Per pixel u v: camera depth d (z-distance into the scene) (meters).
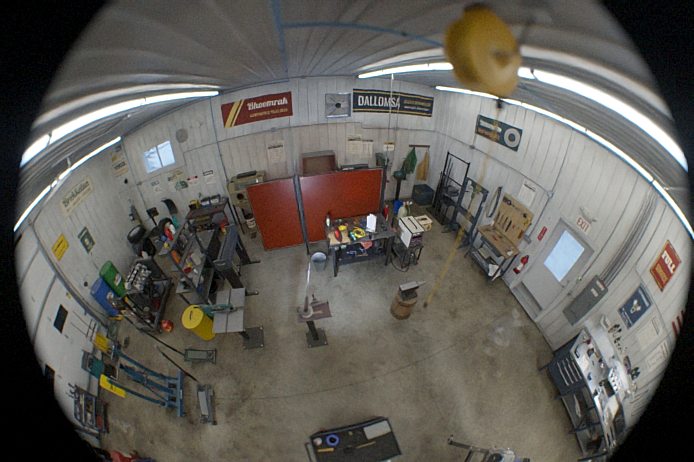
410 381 2.348
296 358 2.617
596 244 1.484
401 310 3.023
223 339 2.675
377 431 1.282
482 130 3.533
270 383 2.245
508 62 0.386
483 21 0.281
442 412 1.894
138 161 2.912
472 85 0.551
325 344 2.828
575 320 1.746
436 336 2.906
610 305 1.076
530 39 0.322
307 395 2.173
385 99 4.254
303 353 2.694
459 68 0.499
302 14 0.544
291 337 2.891
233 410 1.774
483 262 3.898
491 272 3.602
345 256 3.993
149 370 1.421
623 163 0.725
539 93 1.081
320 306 2.407
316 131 4.391
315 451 1.092
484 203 3.805
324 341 2.867
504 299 3.340
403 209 3.925
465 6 0.319
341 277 3.916
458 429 1.622
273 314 3.195
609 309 1.081
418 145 5.324
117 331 1.917
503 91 0.468
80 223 1.421
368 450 1.121
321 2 0.434
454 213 4.763
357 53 1.499
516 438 1.151
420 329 3.031
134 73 0.343
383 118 4.603
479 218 4.343
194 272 2.621
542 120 2.046
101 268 2.101
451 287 3.692
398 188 5.841
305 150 4.617
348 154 5.016
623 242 0.908
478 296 3.471
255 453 1.310
